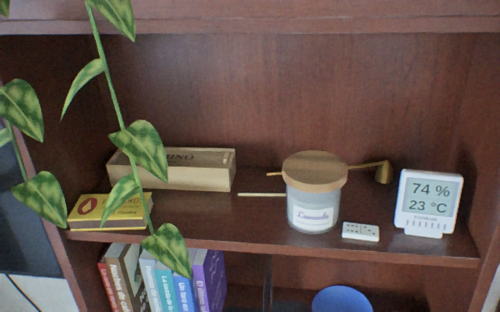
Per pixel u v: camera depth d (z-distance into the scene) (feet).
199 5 1.318
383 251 1.864
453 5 1.214
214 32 1.416
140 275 2.617
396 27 1.324
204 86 2.283
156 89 2.334
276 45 2.108
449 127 2.205
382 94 2.163
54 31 1.497
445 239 1.910
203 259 2.333
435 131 2.228
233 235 1.995
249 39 2.111
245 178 2.395
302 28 1.367
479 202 1.849
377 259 1.887
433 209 1.884
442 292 2.304
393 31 1.331
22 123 1.278
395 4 1.235
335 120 2.277
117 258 2.305
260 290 3.009
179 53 2.204
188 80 2.278
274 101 2.270
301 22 1.357
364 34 2.018
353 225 1.976
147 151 1.309
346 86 2.168
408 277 2.803
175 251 1.540
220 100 2.313
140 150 1.296
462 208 2.054
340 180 1.830
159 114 2.416
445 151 2.281
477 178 1.883
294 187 1.855
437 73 2.066
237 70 2.207
